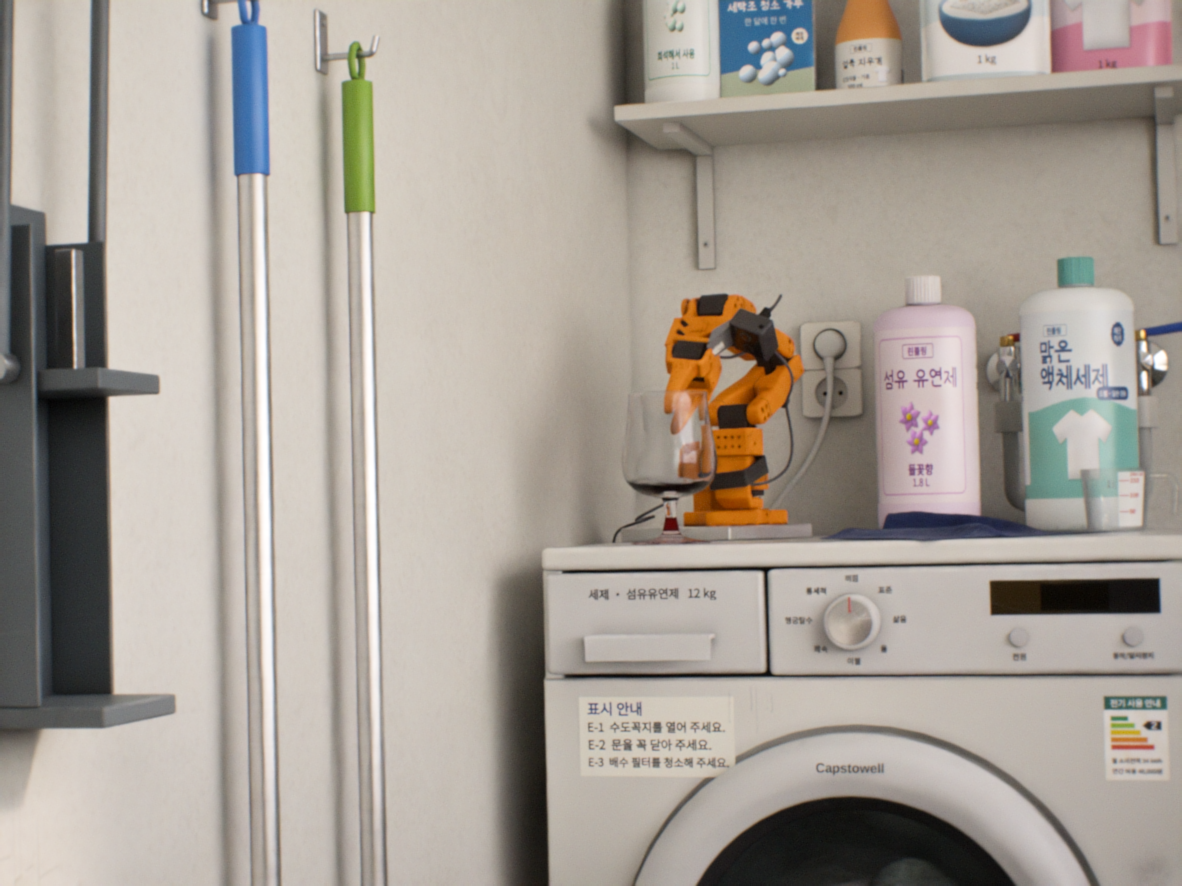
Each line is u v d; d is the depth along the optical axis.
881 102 2.456
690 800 2.047
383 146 1.905
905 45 2.667
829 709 2.039
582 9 2.567
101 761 1.377
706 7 2.587
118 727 1.401
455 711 2.043
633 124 2.556
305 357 1.720
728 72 2.595
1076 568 1.980
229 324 1.584
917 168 2.660
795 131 2.630
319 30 1.759
